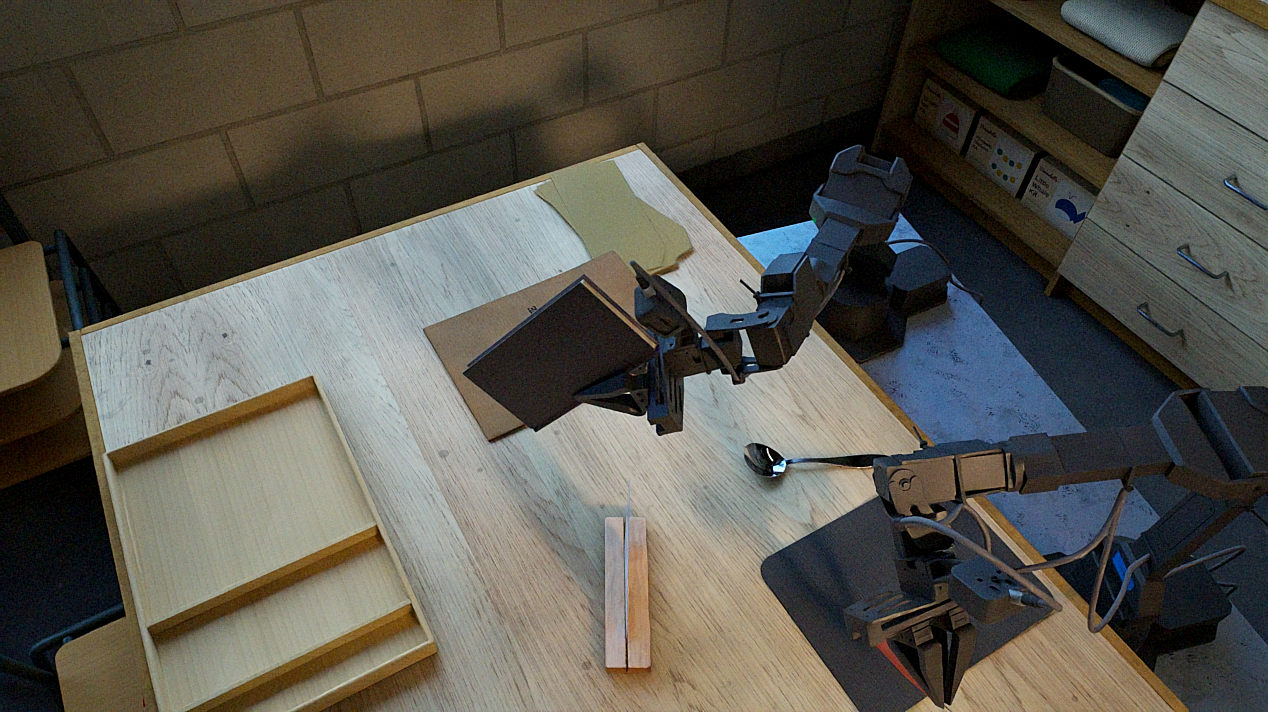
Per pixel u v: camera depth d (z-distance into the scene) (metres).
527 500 0.977
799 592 0.909
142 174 1.642
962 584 0.673
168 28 1.488
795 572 0.924
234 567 0.911
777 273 0.863
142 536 0.932
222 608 0.881
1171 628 1.031
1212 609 1.048
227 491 0.971
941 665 0.746
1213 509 0.829
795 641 0.876
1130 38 1.877
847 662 0.861
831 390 1.091
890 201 1.023
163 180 1.672
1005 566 0.614
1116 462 0.737
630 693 0.839
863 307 1.335
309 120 1.744
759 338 0.835
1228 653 1.067
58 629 1.629
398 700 0.829
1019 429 1.289
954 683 0.762
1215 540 1.809
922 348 1.391
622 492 0.987
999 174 2.389
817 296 0.893
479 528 0.953
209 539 0.931
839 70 2.469
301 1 1.576
